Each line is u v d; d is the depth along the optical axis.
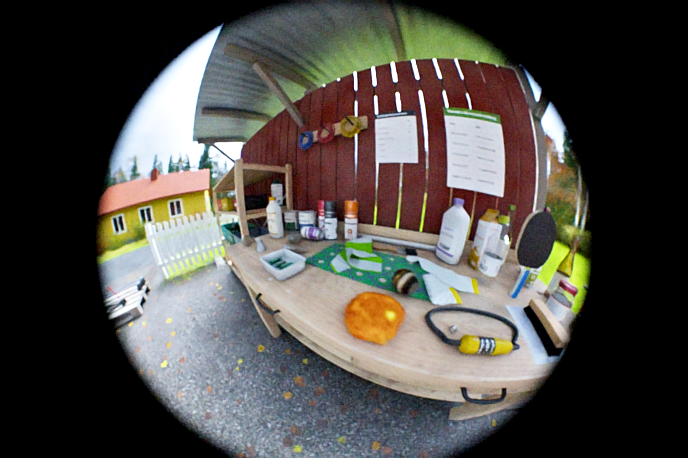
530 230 0.118
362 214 0.702
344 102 0.527
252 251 0.485
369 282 0.316
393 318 0.185
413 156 0.477
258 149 1.064
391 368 0.128
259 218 1.356
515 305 0.134
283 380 0.455
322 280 0.329
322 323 0.201
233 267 1.384
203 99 0.300
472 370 0.073
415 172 0.501
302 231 0.632
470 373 0.071
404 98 0.380
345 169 0.672
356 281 0.327
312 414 0.284
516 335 0.072
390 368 0.129
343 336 0.177
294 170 0.867
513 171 0.234
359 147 0.592
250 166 0.594
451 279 0.288
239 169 0.540
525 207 0.235
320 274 0.356
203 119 0.511
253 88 0.474
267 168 0.698
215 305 0.882
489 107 0.180
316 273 0.361
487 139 0.260
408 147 0.474
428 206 0.516
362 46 0.251
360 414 0.293
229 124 0.818
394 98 0.402
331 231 0.613
